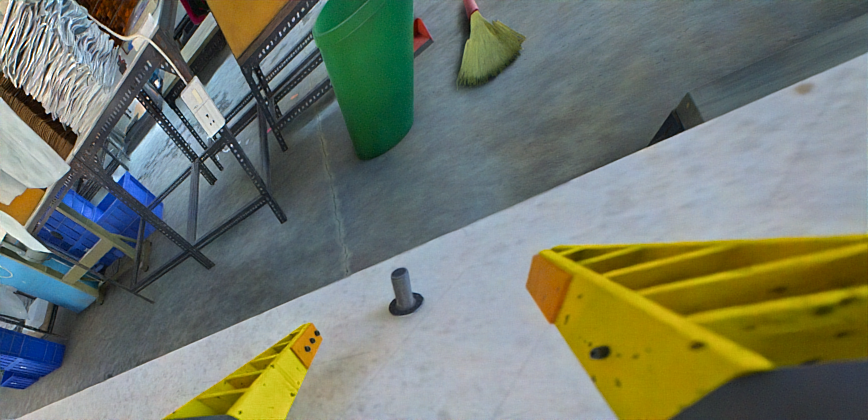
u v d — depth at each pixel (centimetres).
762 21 60.2
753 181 5.9
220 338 15.0
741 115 6.2
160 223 131.6
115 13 98.0
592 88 75.3
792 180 5.6
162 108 303.0
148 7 78.0
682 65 65.9
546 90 81.9
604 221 7.1
